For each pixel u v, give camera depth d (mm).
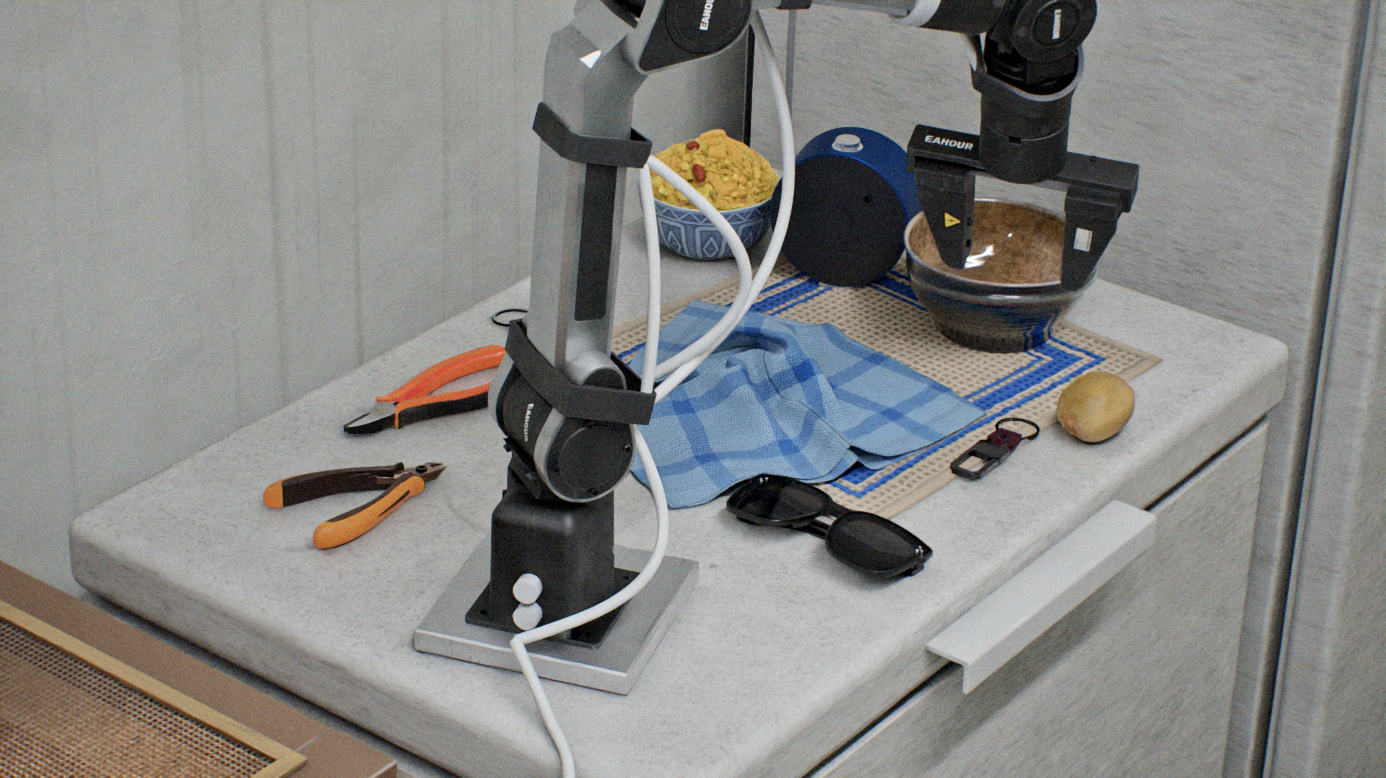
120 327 2254
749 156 2411
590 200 1801
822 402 2177
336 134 2383
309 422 2175
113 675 1791
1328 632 2517
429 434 2164
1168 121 2432
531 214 2621
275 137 2327
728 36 1770
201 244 2297
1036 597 2031
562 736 1833
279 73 2308
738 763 1833
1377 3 2292
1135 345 2312
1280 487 2493
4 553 2229
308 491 2074
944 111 2567
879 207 2333
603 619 1921
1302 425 2473
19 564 2245
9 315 2159
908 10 1850
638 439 1889
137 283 2254
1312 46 2328
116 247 2224
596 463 1862
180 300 2297
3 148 2105
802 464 2129
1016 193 2551
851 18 2592
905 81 2581
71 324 2211
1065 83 1929
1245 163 2402
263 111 2307
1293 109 2358
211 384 2355
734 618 1964
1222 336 2329
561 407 1837
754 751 1844
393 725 1912
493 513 1882
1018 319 2251
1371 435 2440
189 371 2330
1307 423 2479
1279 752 2592
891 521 2035
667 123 2744
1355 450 2437
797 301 2356
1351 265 2376
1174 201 2456
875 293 2371
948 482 2122
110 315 2241
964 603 2008
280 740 1744
